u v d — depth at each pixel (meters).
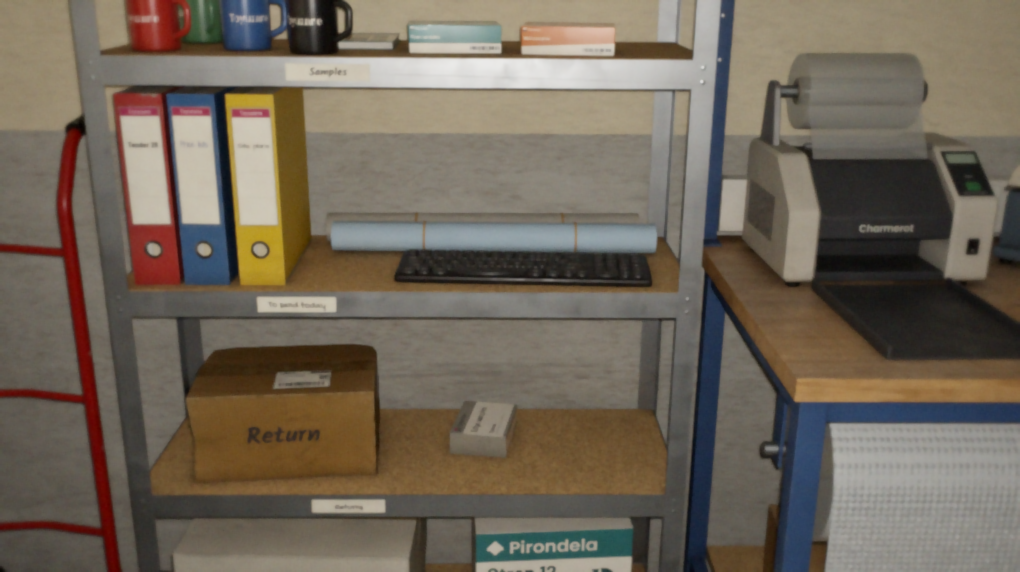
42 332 2.089
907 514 1.572
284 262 1.684
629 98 1.956
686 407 1.736
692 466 2.124
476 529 1.898
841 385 1.335
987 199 1.662
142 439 1.739
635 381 2.145
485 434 1.910
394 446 1.958
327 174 1.994
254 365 1.902
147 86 1.746
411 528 1.939
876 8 1.910
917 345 1.436
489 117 1.964
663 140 1.955
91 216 2.014
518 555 1.906
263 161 1.624
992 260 1.869
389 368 2.127
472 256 1.782
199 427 1.785
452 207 2.019
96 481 1.927
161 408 2.148
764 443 1.674
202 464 1.806
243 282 1.687
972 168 1.704
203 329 2.093
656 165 1.970
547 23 1.660
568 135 1.977
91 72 1.543
